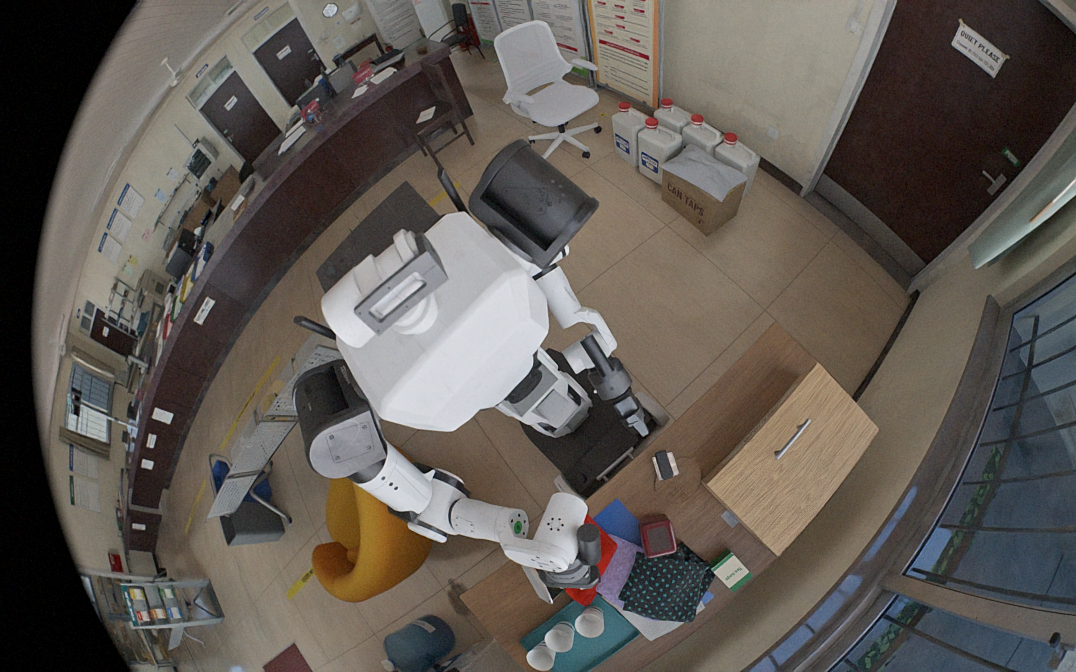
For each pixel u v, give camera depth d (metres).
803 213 2.082
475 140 2.552
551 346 1.833
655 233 2.056
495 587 0.773
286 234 2.030
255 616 1.071
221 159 2.539
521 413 0.821
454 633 1.279
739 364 0.970
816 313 1.823
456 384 0.370
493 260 0.374
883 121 1.337
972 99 0.786
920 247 1.670
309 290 2.130
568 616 0.738
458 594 1.369
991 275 0.884
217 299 1.644
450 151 2.532
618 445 1.453
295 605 1.212
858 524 0.743
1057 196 0.369
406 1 3.248
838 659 0.445
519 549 0.434
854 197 1.897
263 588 1.211
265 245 1.889
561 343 1.836
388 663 0.818
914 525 0.584
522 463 1.623
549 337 1.851
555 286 0.729
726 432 0.905
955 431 0.664
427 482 0.513
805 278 1.905
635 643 0.705
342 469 0.325
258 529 1.181
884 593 0.517
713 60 1.786
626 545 0.798
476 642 1.265
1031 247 0.627
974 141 0.929
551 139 2.457
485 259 0.373
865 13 0.842
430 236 0.379
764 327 1.809
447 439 1.676
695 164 1.745
